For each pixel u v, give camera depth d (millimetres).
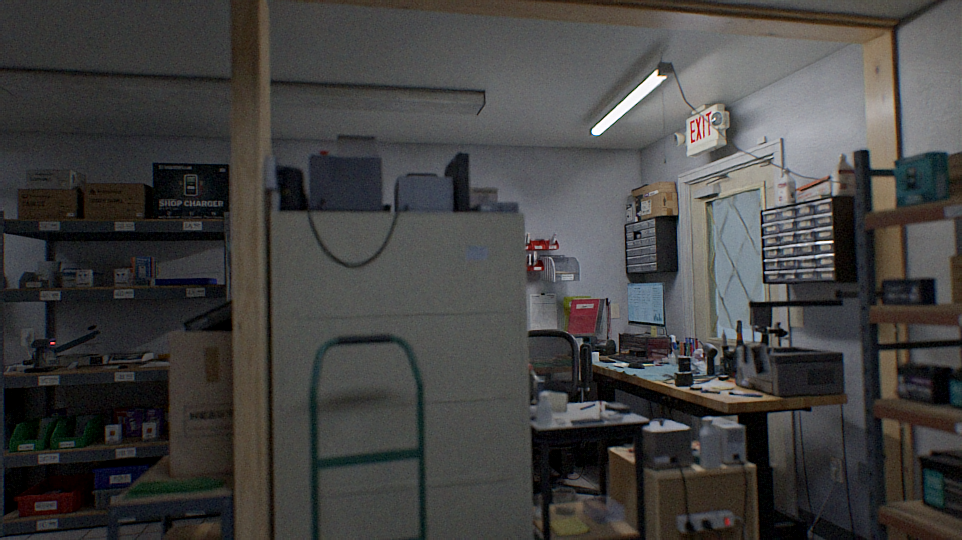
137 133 4116
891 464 2679
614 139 4597
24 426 3578
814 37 2693
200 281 3664
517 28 2615
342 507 2111
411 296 2189
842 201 2795
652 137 4564
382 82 3241
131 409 3770
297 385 2094
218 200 3699
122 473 3544
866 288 2219
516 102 3639
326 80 3190
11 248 3969
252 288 2008
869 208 2230
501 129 4237
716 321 4039
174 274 4173
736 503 2378
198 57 2846
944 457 2144
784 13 2490
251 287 2008
